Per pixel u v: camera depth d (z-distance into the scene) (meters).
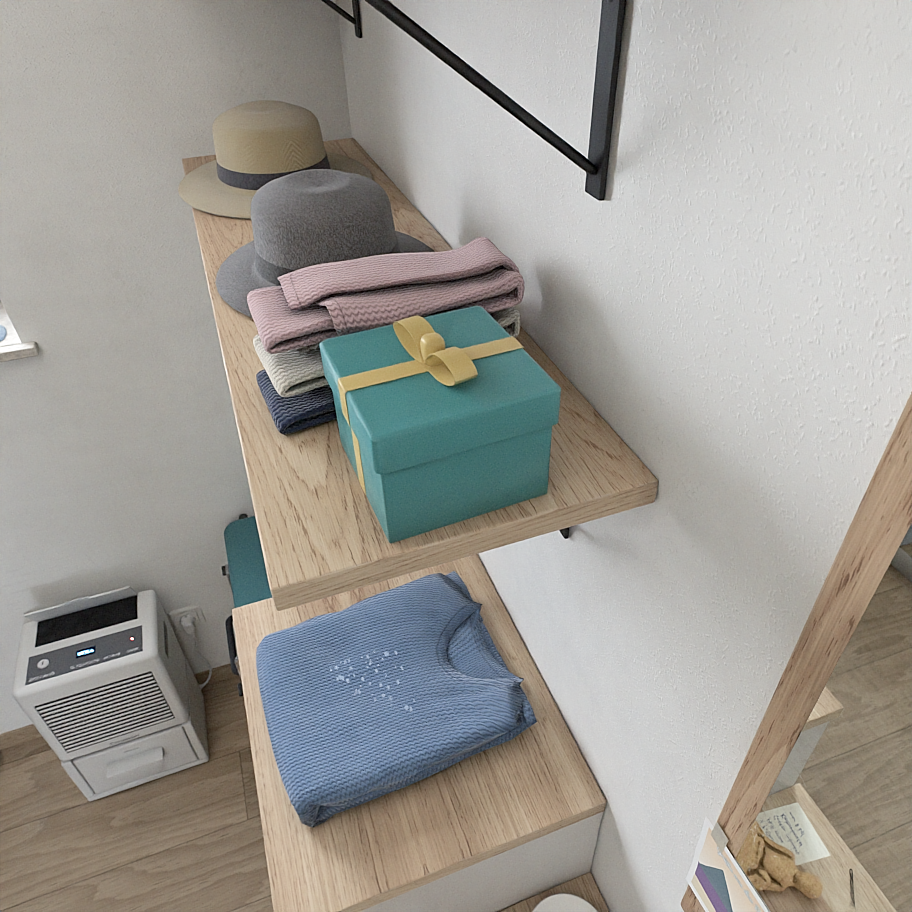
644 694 0.693
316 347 0.611
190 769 1.914
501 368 0.513
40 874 1.726
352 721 0.907
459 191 0.853
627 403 0.589
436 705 0.923
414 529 0.519
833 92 0.336
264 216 0.776
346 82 1.282
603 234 0.561
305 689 0.945
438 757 0.859
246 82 1.234
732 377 0.453
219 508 1.753
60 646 1.629
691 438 0.513
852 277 0.350
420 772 0.874
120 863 1.738
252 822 1.803
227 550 1.667
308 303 0.590
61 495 1.583
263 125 1.022
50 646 1.629
